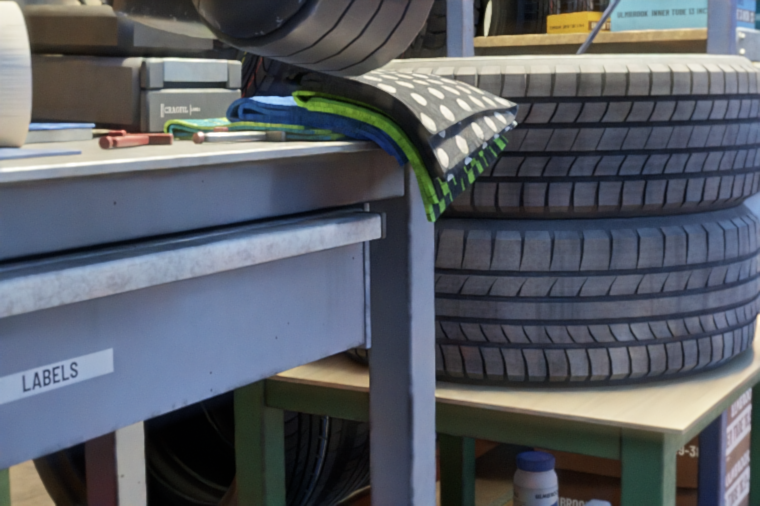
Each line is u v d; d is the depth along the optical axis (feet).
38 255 3.843
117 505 4.509
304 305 3.244
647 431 4.352
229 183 2.951
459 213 4.781
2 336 2.348
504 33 9.104
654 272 4.707
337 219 3.230
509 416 4.655
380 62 1.768
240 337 3.007
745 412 7.558
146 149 2.873
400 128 3.207
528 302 4.660
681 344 4.799
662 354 4.756
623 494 4.429
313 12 1.591
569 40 6.925
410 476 3.813
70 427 2.519
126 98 3.757
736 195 4.928
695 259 4.779
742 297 5.018
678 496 7.034
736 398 5.261
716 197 4.849
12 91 2.882
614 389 4.741
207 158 2.642
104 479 4.524
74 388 2.522
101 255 2.555
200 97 3.923
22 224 2.389
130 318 2.658
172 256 2.619
